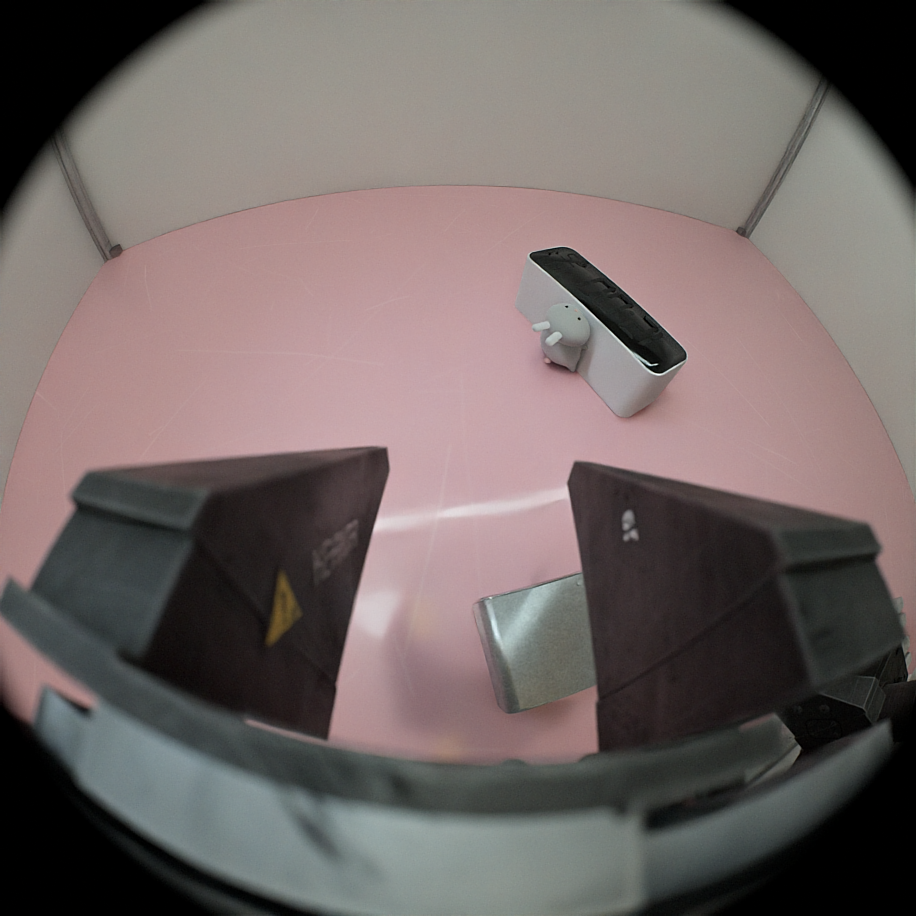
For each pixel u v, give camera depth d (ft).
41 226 0.727
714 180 1.762
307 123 1.225
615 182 1.822
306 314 1.165
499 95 1.284
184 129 0.982
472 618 0.791
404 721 0.669
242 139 1.175
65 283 1.024
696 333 1.359
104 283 1.234
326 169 1.489
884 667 0.562
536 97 1.304
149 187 1.153
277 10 0.630
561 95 1.294
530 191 1.811
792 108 1.066
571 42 1.000
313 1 0.646
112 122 0.717
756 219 1.984
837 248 1.414
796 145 1.295
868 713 0.279
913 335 1.030
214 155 1.185
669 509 0.190
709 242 1.904
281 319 1.147
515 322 1.231
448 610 0.794
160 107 0.809
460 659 0.746
